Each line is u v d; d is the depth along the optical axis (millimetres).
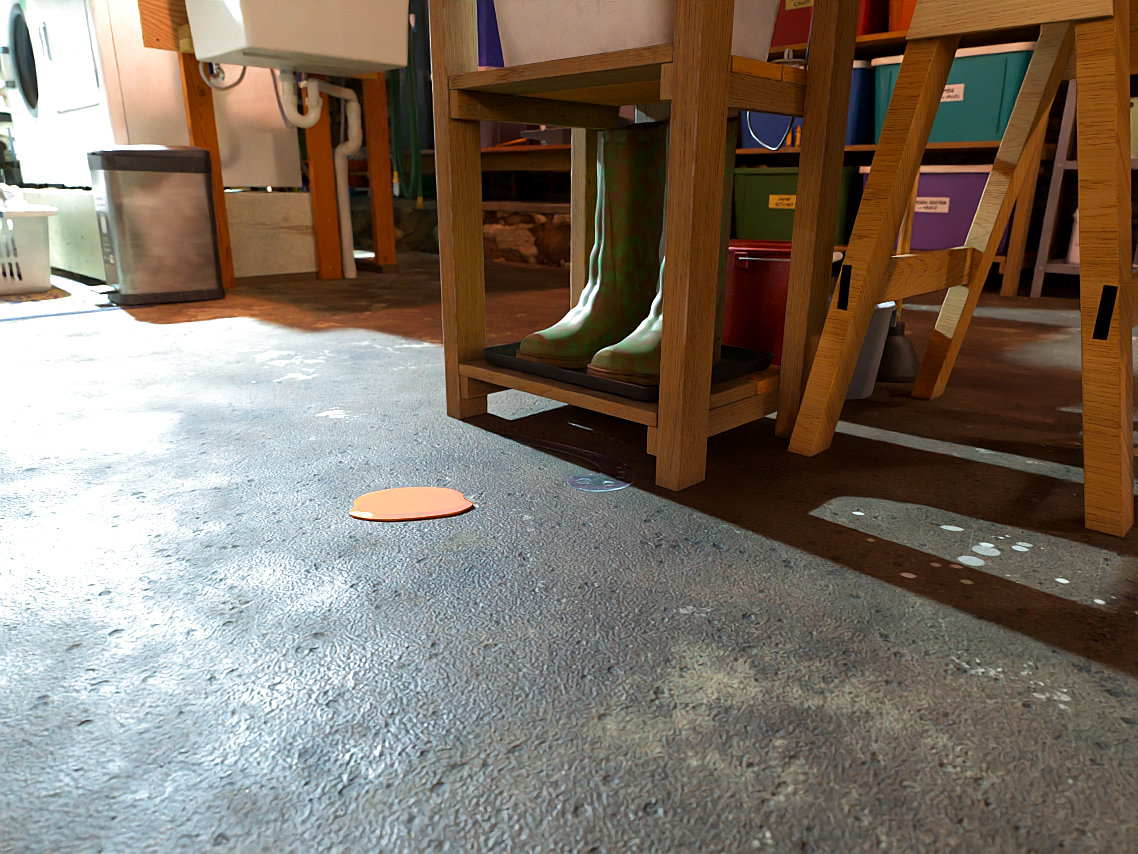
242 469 1098
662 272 1199
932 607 748
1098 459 898
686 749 558
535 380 1189
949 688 627
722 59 896
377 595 764
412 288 2997
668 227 944
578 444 1211
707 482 1059
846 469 1110
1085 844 479
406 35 2656
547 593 770
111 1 2705
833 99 1089
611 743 564
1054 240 3098
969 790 522
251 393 1494
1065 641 693
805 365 1200
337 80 6583
